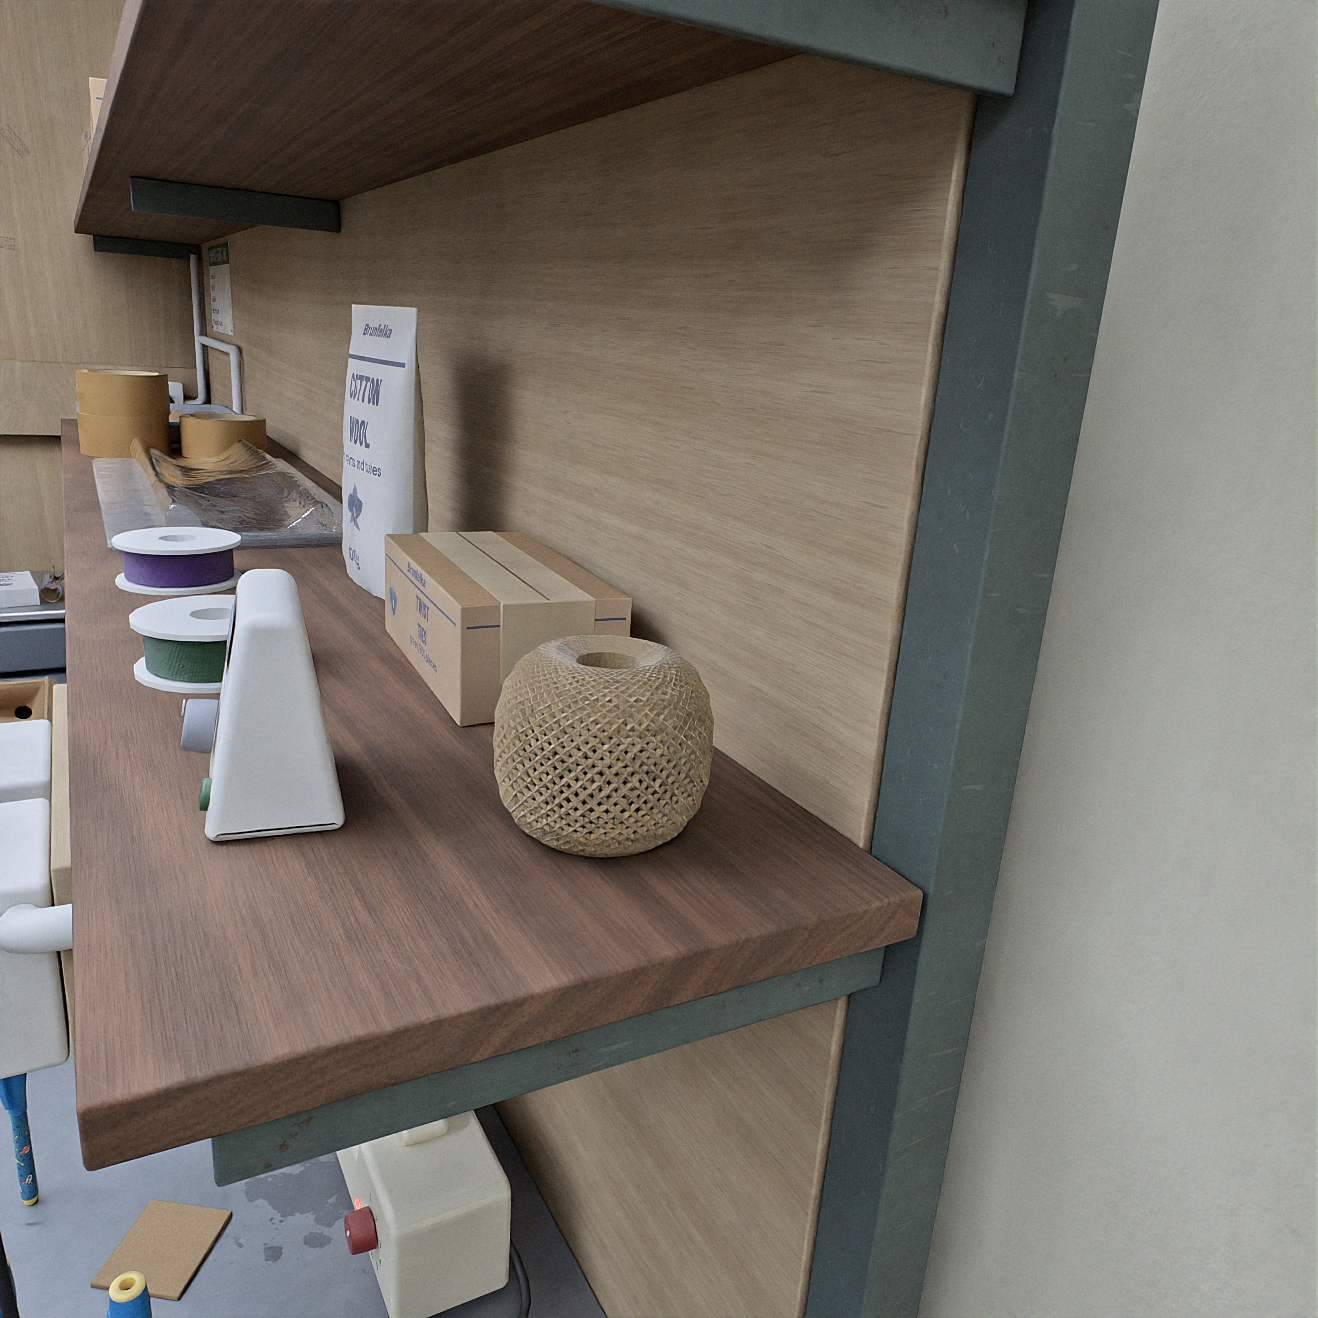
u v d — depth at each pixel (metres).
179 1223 0.721
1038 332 0.324
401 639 0.595
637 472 0.544
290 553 0.820
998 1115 0.453
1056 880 0.413
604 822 0.363
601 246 0.557
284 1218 0.736
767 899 0.363
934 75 0.296
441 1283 0.662
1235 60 0.324
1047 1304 0.437
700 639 0.502
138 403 1.228
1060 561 0.398
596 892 0.359
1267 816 0.336
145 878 0.348
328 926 0.328
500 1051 0.304
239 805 0.370
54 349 2.049
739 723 0.478
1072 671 0.398
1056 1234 0.429
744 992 0.368
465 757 0.462
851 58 0.282
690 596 0.507
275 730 0.366
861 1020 0.422
